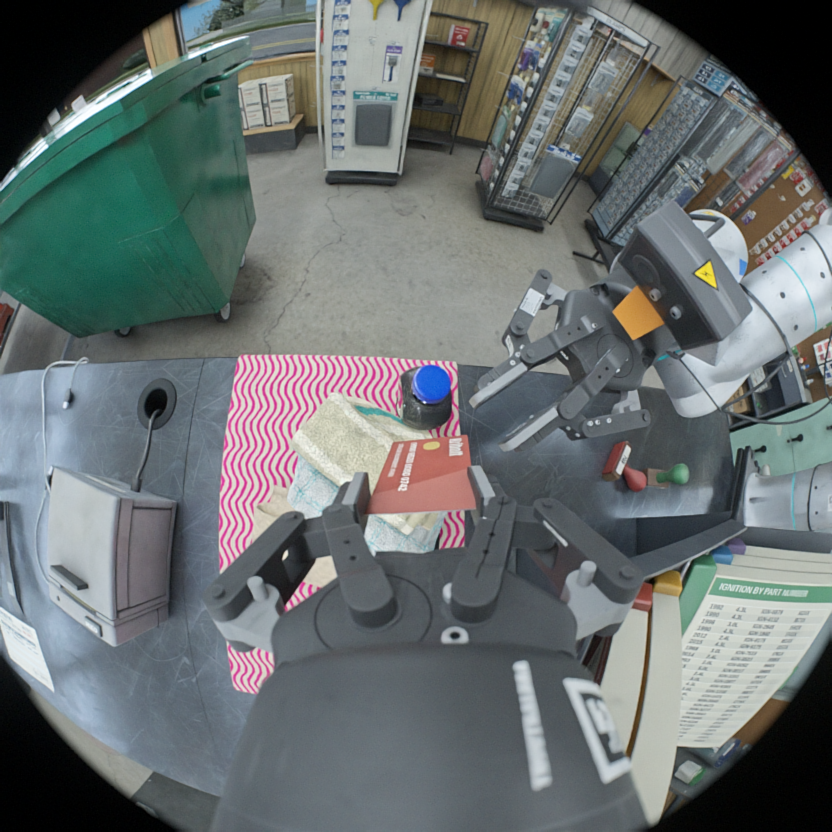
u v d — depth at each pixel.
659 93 1.034
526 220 1.853
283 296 1.494
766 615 0.107
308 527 0.118
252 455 0.322
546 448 0.374
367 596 0.067
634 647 0.116
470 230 1.820
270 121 1.638
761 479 0.346
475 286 1.675
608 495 0.369
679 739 0.127
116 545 0.179
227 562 0.284
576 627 0.060
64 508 0.164
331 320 1.489
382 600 0.066
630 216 1.446
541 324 1.671
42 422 0.266
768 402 1.423
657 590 0.160
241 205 1.031
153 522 0.240
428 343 1.524
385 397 0.361
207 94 0.408
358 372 0.361
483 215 1.843
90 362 1.217
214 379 0.338
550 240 1.934
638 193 1.390
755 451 1.309
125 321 0.973
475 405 0.183
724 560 0.167
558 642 0.055
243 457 0.319
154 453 0.301
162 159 0.413
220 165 0.726
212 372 0.340
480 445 0.363
